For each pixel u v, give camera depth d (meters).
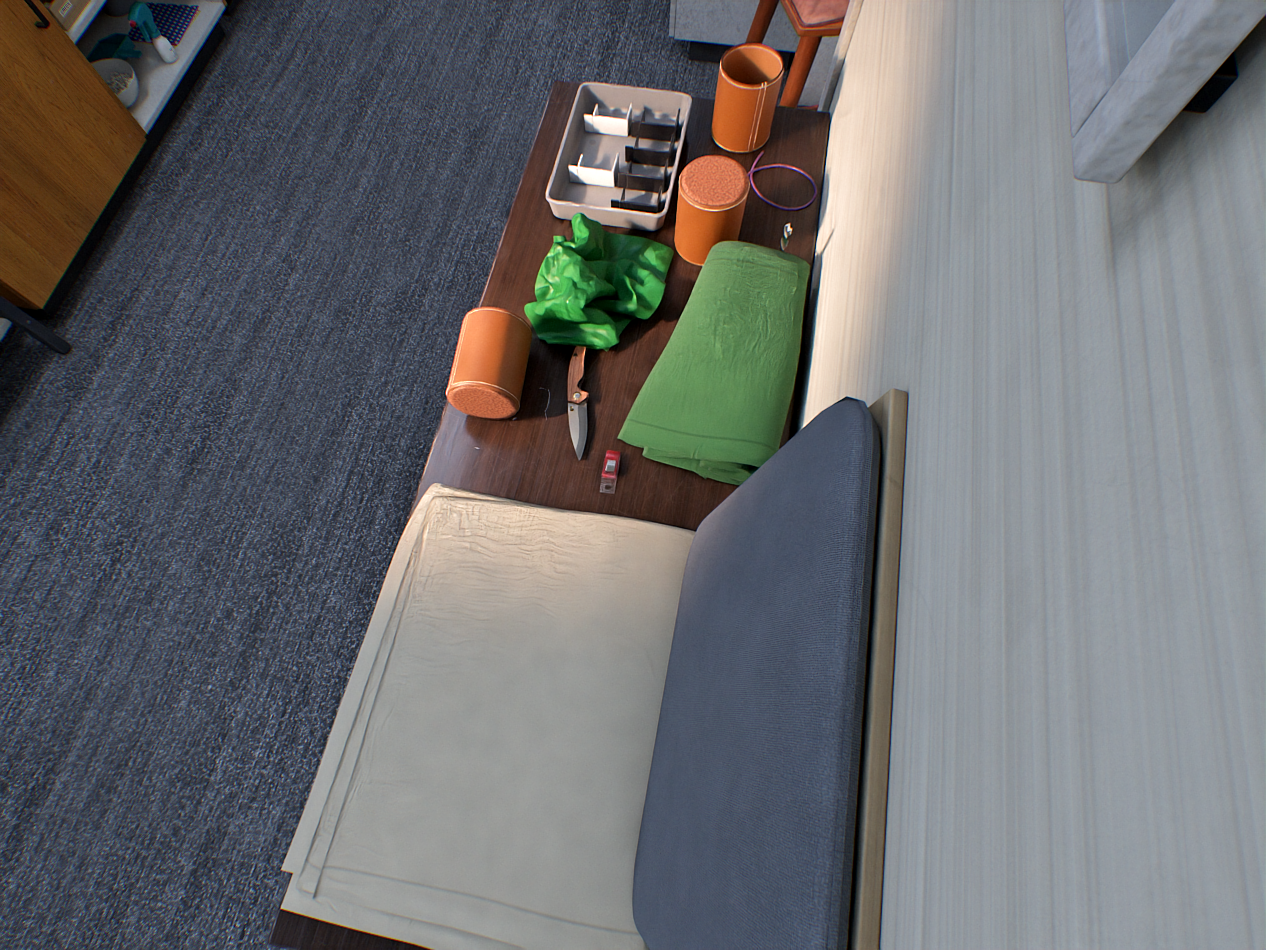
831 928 0.301
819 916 0.306
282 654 1.535
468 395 0.776
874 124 0.672
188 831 1.404
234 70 2.266
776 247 0.921
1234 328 0.167
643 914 0.556
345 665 1.521
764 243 0.924
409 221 1.998
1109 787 0.181
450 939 0.617
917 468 0.373
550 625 0.719
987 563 0.272
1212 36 0.163
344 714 0.703
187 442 1.745
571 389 0.832
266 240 1.988
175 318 1.893
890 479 0.388
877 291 0.536
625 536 0.743
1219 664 0.154
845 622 0.353
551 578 0.735
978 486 0.293
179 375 1.822
